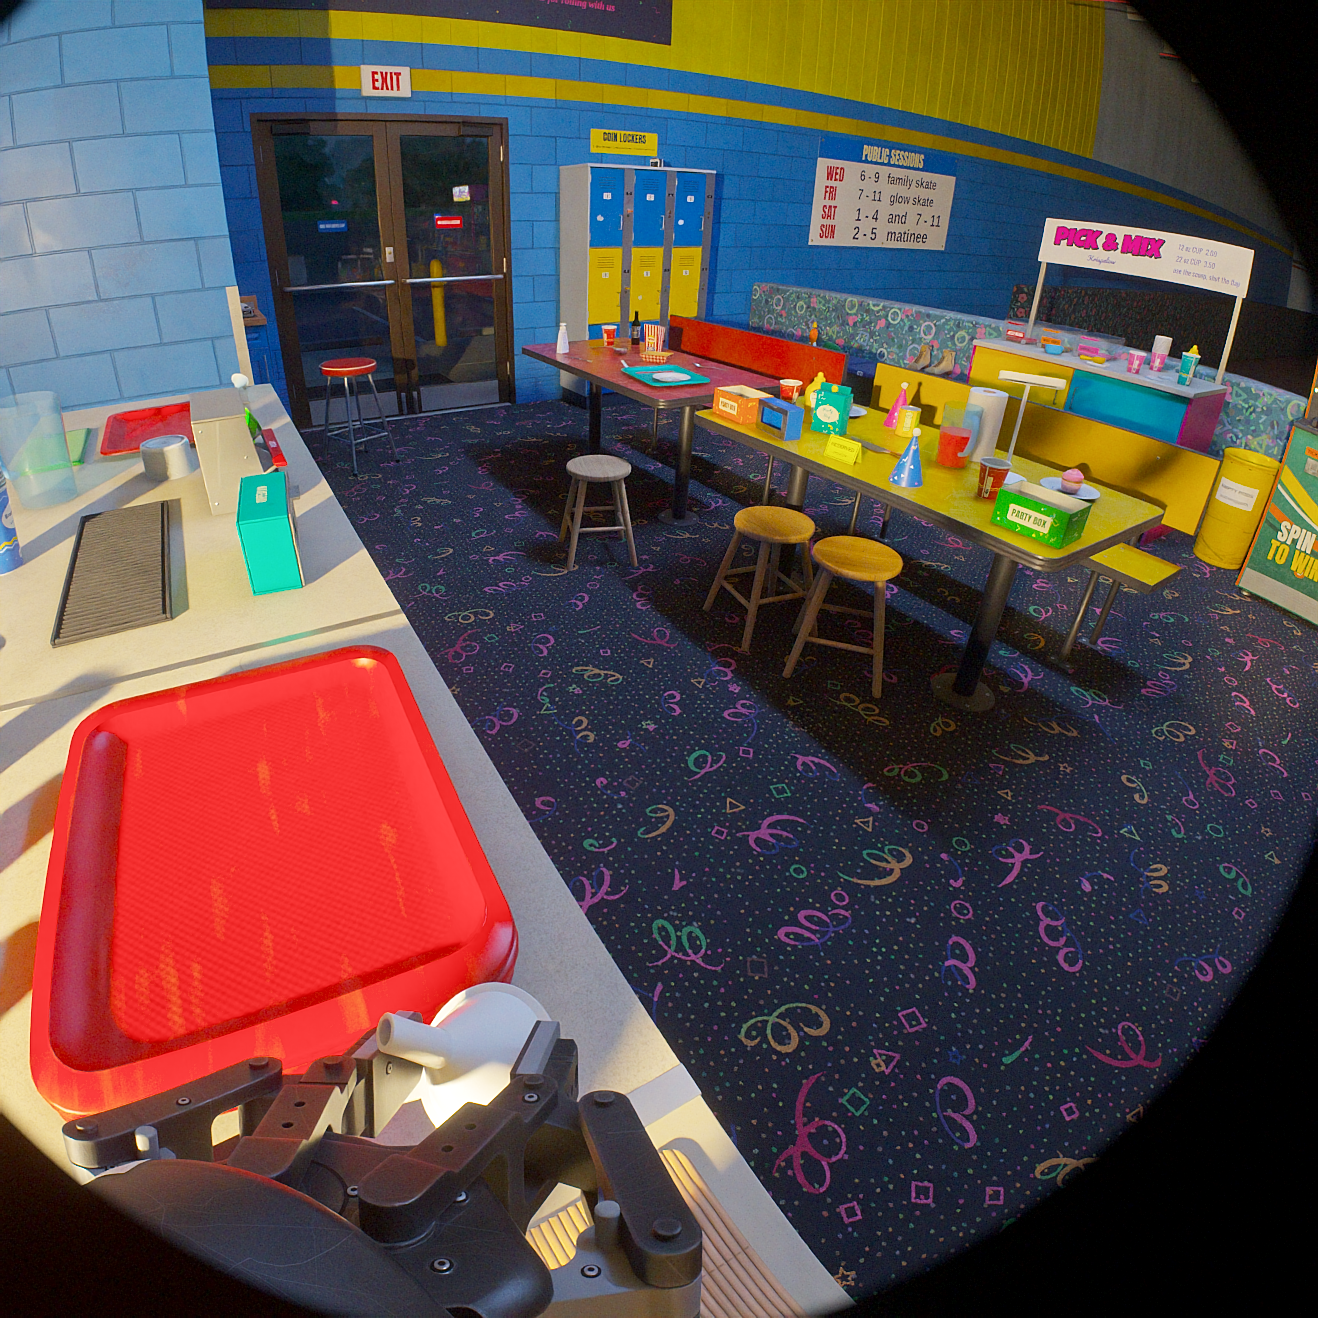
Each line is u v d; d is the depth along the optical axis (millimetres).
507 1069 191
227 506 1168
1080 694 2296
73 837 489
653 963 1471
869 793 1916
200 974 413
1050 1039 1258
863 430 2558
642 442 4831
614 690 2335
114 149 2325
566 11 4582
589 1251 105
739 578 3052
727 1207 331
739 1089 1225
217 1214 72
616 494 3240
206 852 501
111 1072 336
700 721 2197
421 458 4493
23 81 2061
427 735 601
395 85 4286
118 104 2264
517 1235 104
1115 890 1574
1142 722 2148
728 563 2667
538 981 457
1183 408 3065
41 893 495
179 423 1675
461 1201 112
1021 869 1657
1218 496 3120
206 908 458
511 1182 129
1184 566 3187
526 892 522
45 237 2335
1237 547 3096
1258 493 2945
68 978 393
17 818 561
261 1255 67
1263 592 2818
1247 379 3239
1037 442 2575
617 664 2469
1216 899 1502
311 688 680
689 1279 95
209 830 520
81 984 394
